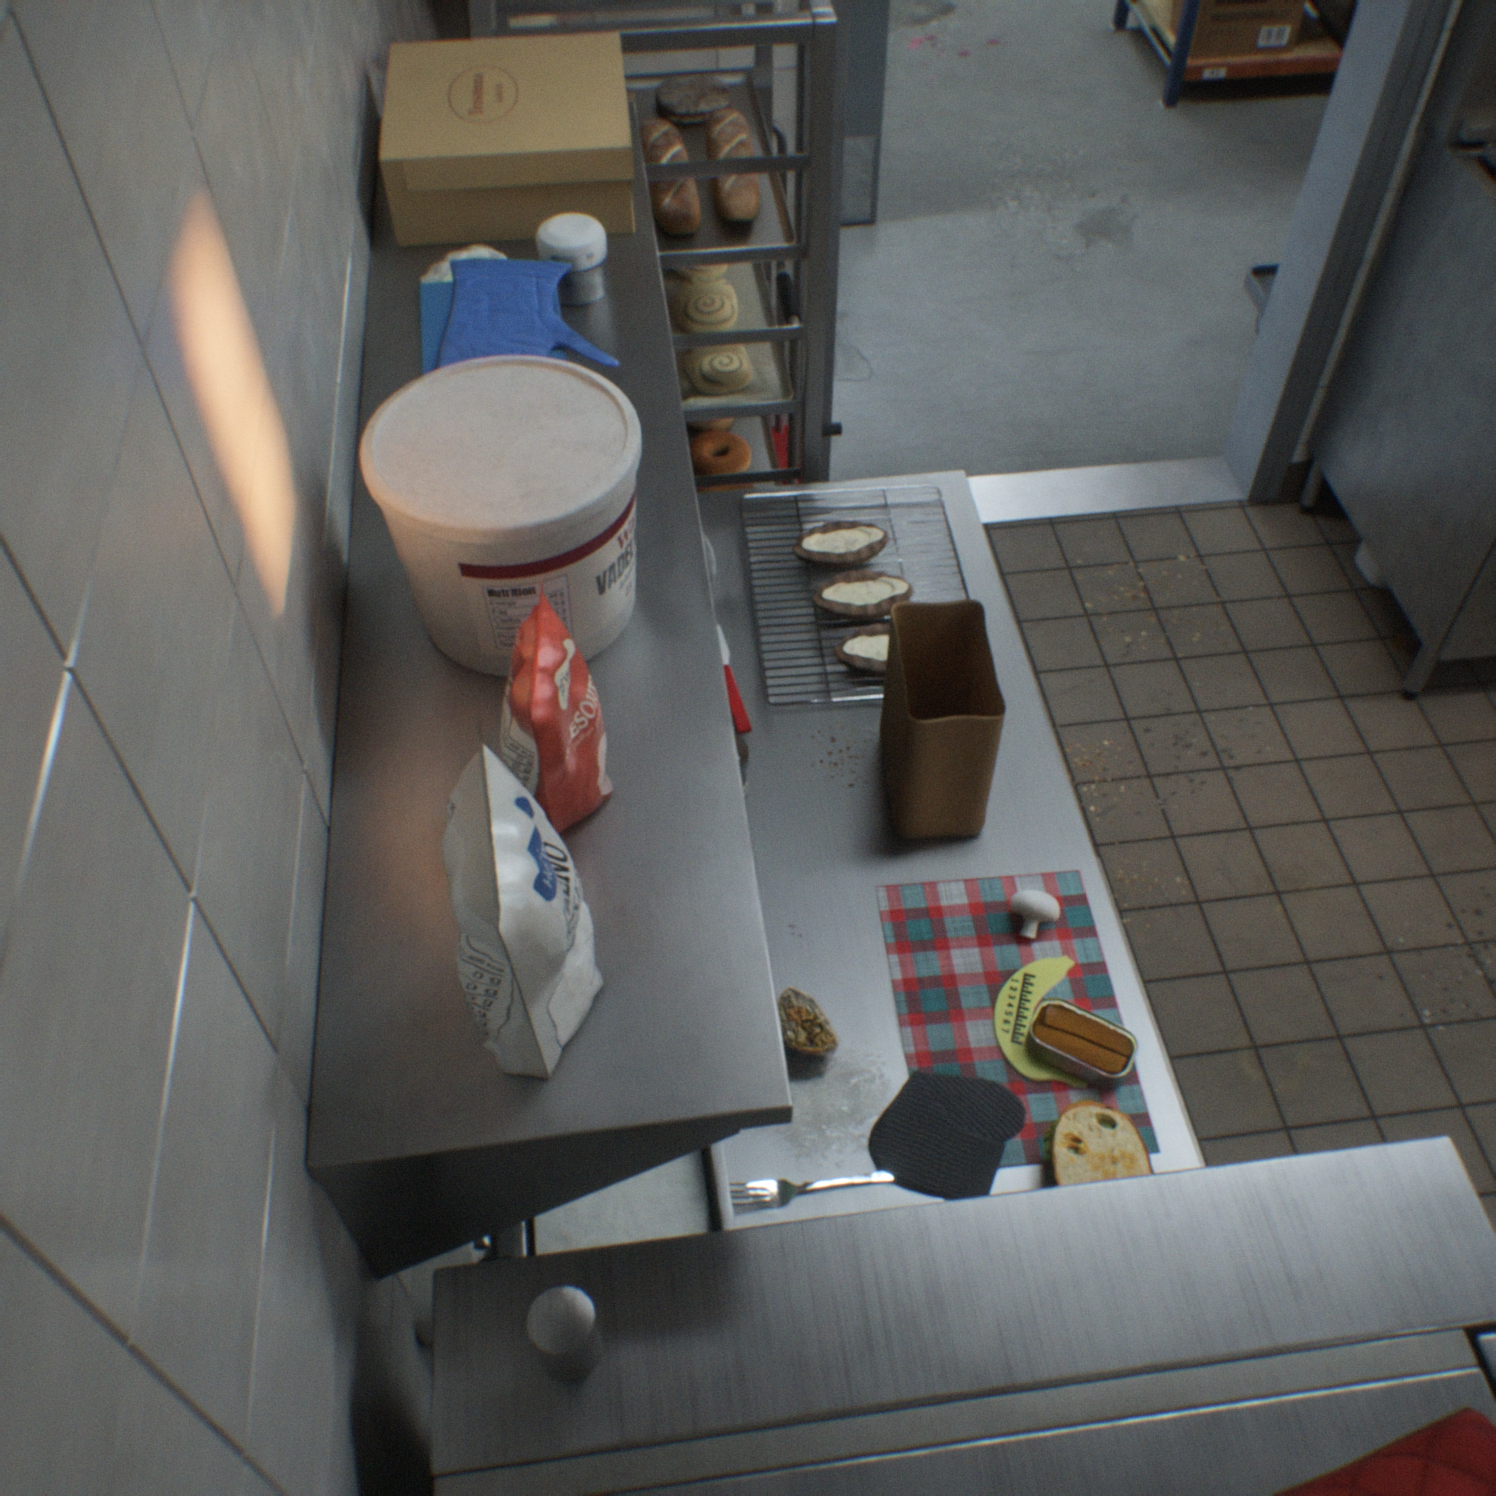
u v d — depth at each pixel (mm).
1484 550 2628
